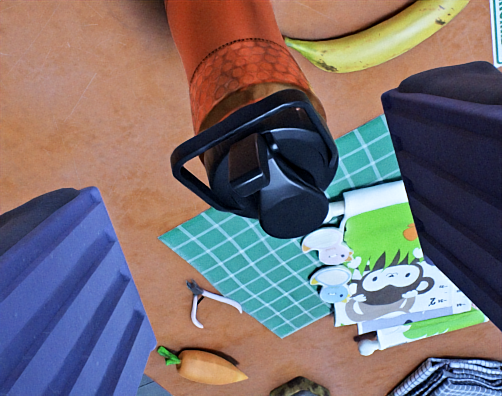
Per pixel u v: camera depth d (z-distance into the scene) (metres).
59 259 0.062
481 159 0.050
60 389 0.056
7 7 0.458
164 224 0.662
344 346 0.940
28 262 0.057
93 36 0.489
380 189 0.670
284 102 0.258
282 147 0.305
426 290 0.844
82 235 0.071
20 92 0.512
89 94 0.527
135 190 0.618
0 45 0.478
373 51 0.524
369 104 0.600
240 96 0.314
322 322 0.876
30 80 0.506
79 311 0.063
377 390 1.080
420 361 1.032
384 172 0.674
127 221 0.647
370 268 0.782
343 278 0.779
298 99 0.260
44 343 0.054
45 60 0.495
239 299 0.790
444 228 0.068
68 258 0.065
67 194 0.076
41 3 0.461
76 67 0.506
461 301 0.877
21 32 0.474
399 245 0.760
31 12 0.465
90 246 0.074
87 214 0.075
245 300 0.794
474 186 0.056
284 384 0.985
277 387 0.992
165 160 0.598
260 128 0.295
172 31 0.414
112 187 0.609
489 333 1.011
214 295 0.766
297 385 0.970
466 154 0.053
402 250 0.767
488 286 0.061
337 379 1.016
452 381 0.996
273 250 0.733
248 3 0.381
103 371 0.065
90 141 0.563
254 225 0.692
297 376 0.979
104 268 0.074
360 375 1.023
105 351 0.067
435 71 0.071
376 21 0.534
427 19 0.512
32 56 0.491
